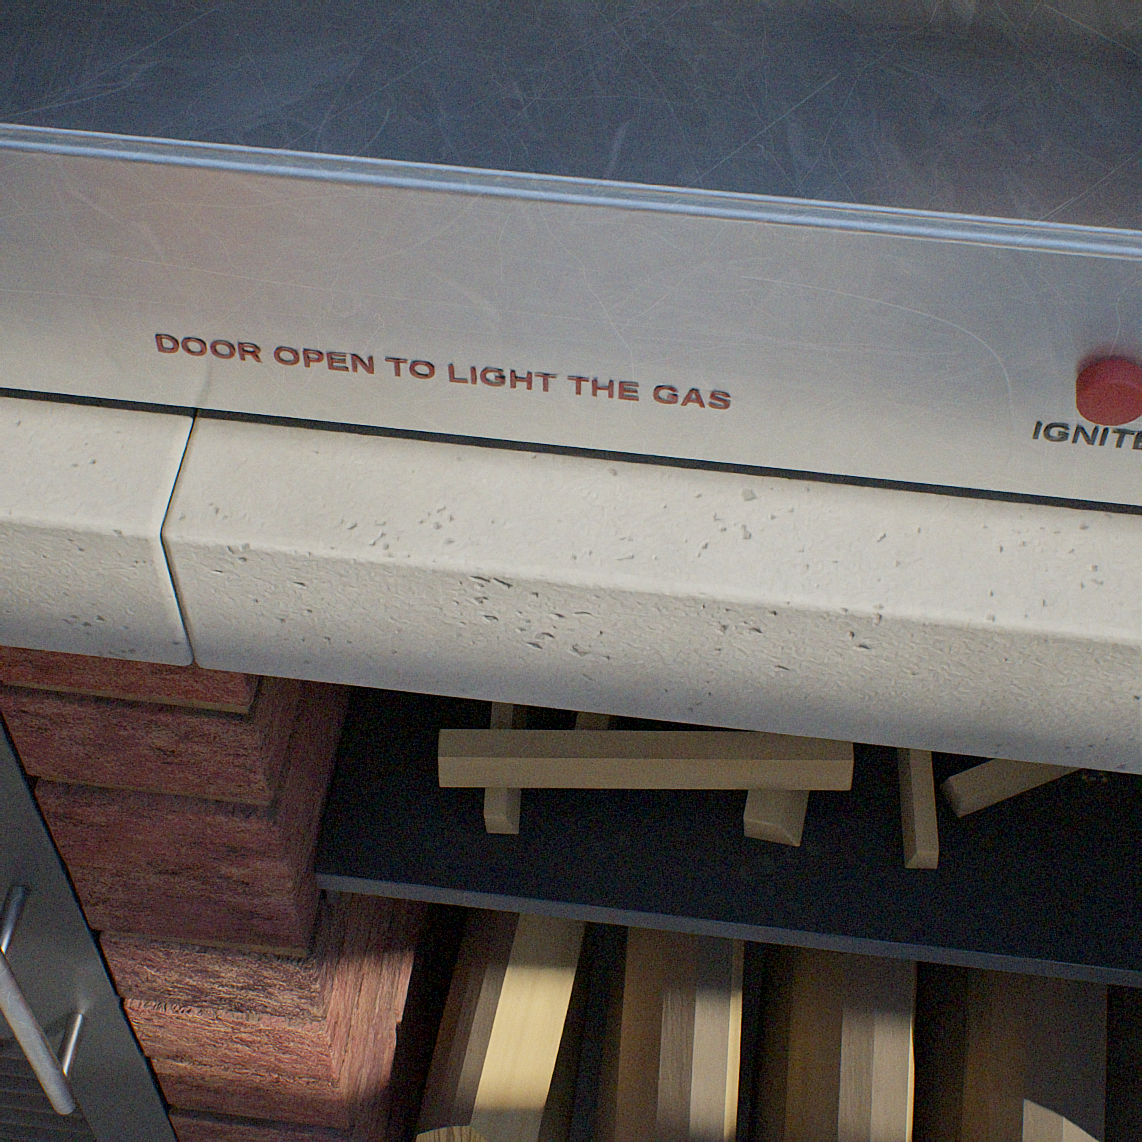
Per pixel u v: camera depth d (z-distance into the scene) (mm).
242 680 783
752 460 660
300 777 901
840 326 606
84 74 603
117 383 671
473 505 671
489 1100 1227
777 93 598
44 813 884
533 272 604
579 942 1337
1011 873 948
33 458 682
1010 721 688
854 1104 1215
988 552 661
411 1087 1407
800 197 575
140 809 868
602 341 624
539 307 616
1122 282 577
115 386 672
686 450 661
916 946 928
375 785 973
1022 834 959
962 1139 1259
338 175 585
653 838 958
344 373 652
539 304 615
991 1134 1222
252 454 683
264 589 683
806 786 953
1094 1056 1220
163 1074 1125
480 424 664
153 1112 1175
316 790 952
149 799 868
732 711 705
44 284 637
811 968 1294
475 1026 1247
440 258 605
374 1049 1209
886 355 613
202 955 987
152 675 787
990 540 663
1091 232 569
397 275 613
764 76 602
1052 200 575
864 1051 1229
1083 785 973
